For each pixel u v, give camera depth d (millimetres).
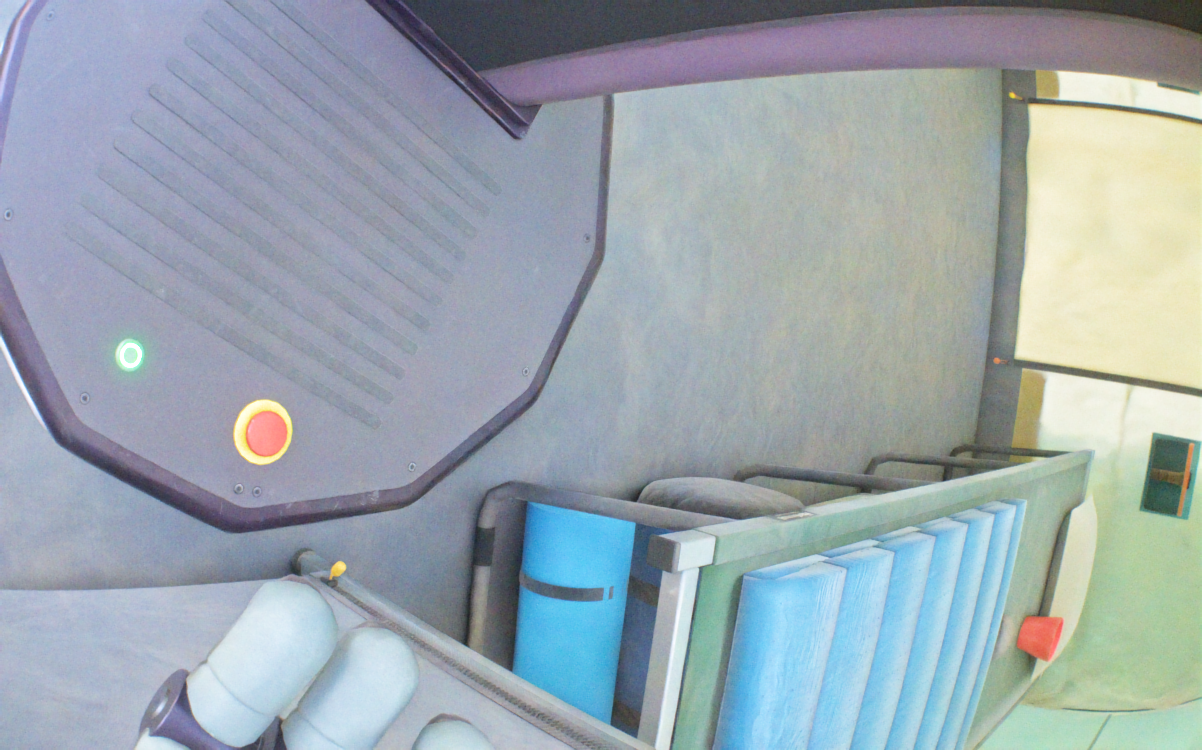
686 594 702
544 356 778
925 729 1121
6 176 413
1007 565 1282
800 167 1504
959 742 1309
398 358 665
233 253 552
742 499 1190
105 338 491
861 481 1280
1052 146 2205
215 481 564
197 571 807
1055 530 1791
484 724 555
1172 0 265
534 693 631
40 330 453
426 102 646
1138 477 2022
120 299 495
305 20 556
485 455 1073
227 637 101
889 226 1797
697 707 739
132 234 493
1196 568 1840
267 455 583
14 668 439
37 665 461
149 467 526
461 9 576
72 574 699
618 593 1081
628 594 1242
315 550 911
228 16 512
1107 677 2018
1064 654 2143
